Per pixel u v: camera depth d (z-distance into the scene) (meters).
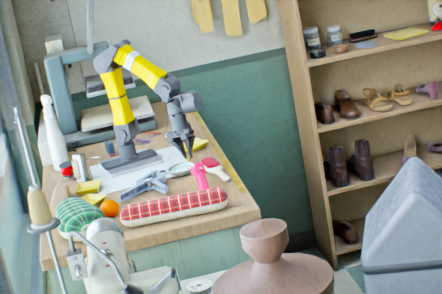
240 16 3.964
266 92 4.085
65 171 3.119
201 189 2.721
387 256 2.668
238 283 0.789
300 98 3.958
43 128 3.533
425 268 2.651
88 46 3.503
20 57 3.645
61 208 2.645
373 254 2.675
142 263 2.574
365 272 2.698
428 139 4.290
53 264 2.514
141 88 3.972
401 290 2.698
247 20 3.975
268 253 0.766
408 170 2.801
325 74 4.100
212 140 3.284
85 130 3.492
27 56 3.837
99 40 3.877
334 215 4.308
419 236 2.625
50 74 3.509
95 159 3.327
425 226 2.611
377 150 4.255
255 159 4.166
